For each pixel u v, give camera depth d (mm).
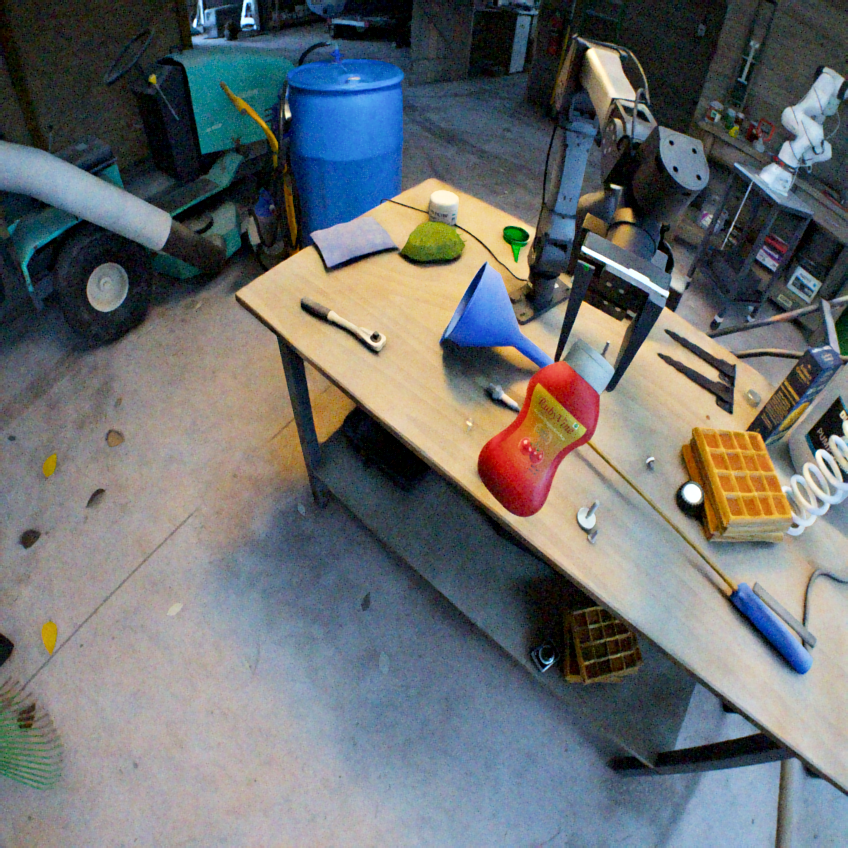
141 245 1671
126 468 1401
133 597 1141
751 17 1809
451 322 753
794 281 2250
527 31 5317
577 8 3638
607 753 1000
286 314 783
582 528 573
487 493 596
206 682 1038
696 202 2801
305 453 1190
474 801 929
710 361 806
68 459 1388
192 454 1468
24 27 1685
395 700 1075
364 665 1124
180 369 1703
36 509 1247
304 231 1790
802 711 409
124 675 1001
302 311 791
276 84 2055
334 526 1365
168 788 853
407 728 1033
